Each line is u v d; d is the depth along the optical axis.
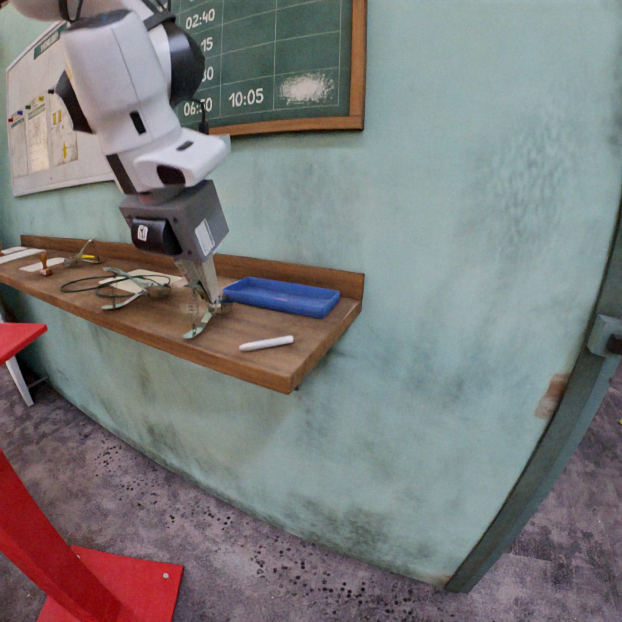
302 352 0.429
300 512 0.976
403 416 0.677
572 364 0.483
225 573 0.895
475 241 0.498
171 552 0.941
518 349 0.522
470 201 0.480
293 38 0.482
